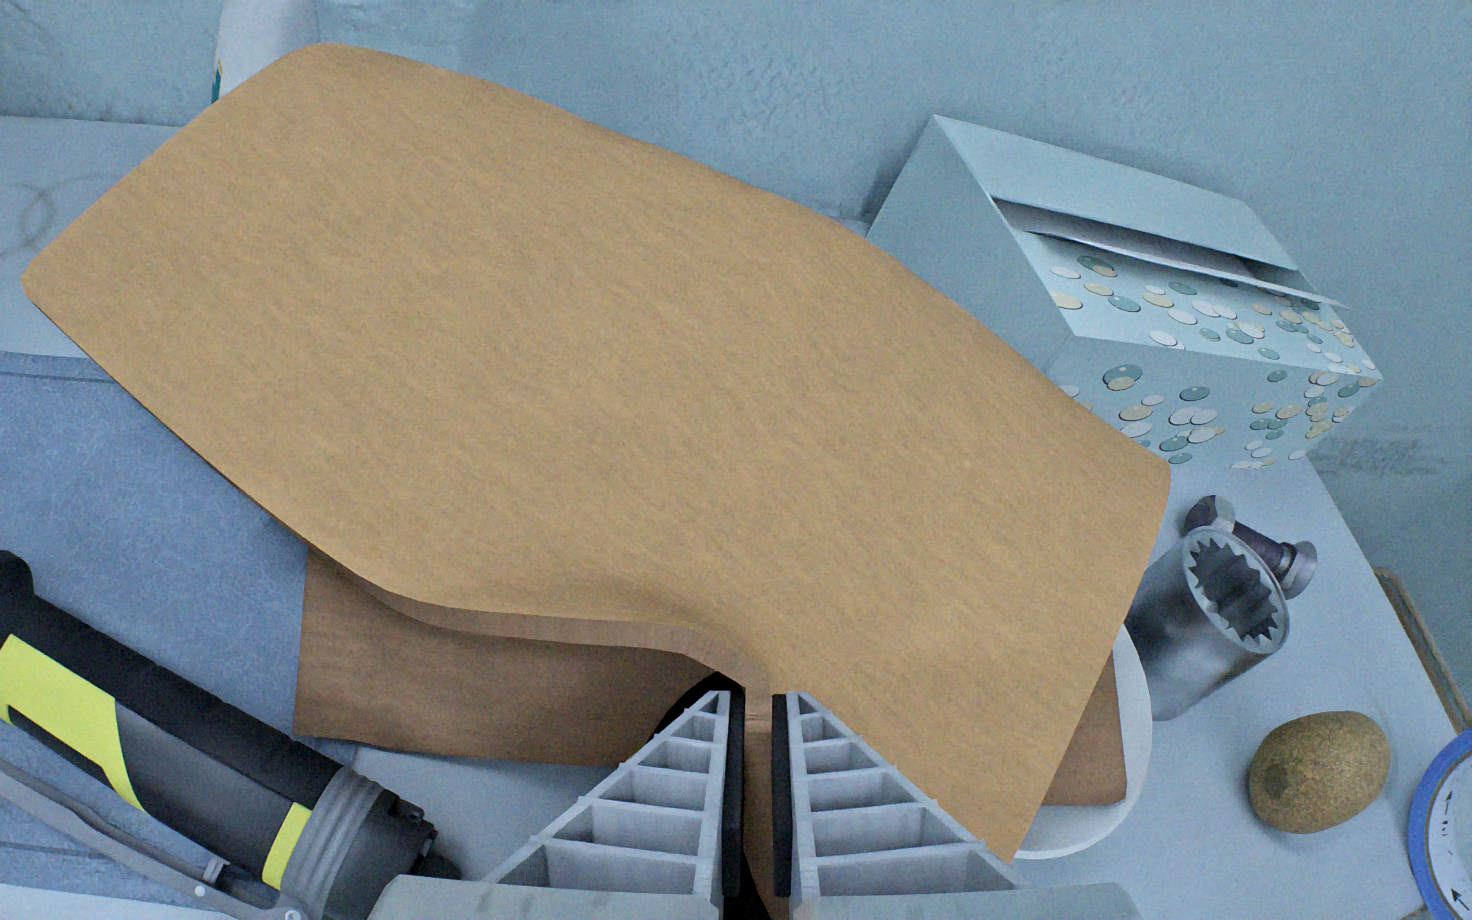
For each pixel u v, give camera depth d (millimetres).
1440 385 674
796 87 367
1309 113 414
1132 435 345
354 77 177
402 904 64
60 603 190
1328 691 320
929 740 149
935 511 174
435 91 179
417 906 64
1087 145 415
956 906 65
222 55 222
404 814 174
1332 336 370
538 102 191
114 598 197
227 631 203
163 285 148
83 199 272
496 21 320
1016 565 172
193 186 158
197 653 197
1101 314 298
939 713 153
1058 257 313
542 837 83
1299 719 260
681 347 169
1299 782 244
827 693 151
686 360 169
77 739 154
